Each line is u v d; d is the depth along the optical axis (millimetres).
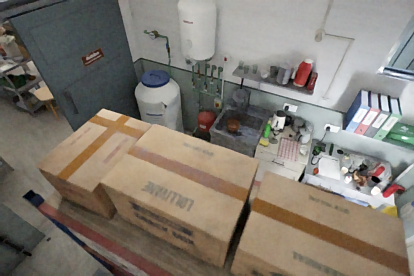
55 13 1894
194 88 2999
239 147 2607
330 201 737
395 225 688
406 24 1723
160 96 2739
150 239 908
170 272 829
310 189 767
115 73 2712
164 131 915
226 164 807
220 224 657
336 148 2679
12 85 3549
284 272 606
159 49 2884
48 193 2995
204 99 3124
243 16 2187
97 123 1022
